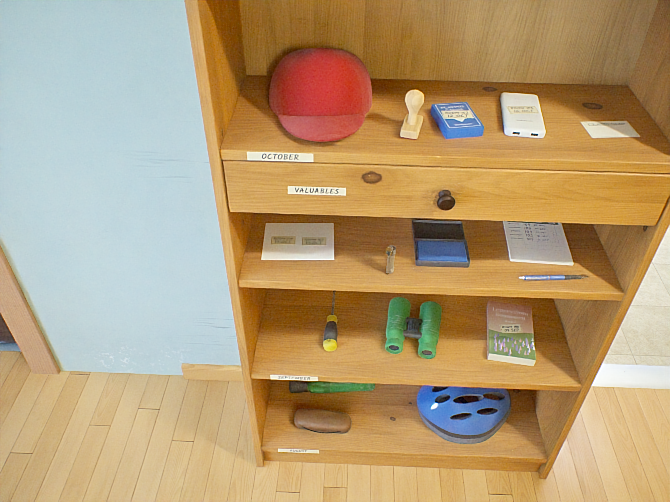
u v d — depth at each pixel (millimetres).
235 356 1808
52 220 1481
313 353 1421
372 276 1190
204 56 871
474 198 1022
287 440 1602
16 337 1762
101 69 1211
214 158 987
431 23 1112
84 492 1590
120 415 1770
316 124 999
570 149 992
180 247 1523
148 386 1848
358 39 1137
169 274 1589
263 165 995
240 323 1256
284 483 1616
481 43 1133
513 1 1080
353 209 1048
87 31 1160
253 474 1634
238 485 1610
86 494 1586
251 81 1170
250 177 1012
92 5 1127
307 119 1013
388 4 1092
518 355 1393
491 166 981
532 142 1008
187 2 821
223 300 1647
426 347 1384
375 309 1531
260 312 1493
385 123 1051
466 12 1096
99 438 1712
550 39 1123
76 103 1264
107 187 1407
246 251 1243
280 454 1637
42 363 1841
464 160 975
